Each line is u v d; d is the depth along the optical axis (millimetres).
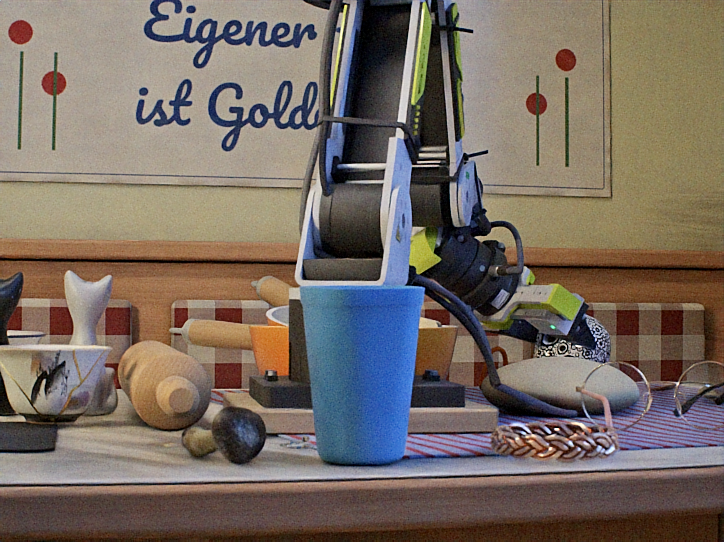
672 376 2021
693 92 2108
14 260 1802
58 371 1003
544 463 827
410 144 1120
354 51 1191
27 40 1846
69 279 1133
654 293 2039
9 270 1800
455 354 1934
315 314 811
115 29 1878
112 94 1876
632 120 2080
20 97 1843
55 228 1857
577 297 1384
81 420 1085
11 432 954
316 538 819
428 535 837
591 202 2060
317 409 819
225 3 1918
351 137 1160
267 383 1031
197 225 1908
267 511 749
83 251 1811
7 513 713
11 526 713
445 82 1292
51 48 1855
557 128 2044
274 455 863
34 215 1850
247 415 816
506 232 2024
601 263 2002
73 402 1016
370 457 806
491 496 782
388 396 806
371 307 798
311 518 755
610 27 2073
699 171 2109
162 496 734
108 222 1876
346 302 794
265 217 1932
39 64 1850
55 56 1856
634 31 2083
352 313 795
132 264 1842
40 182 1853
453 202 1320
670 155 2096
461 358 1936
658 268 2043
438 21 1274
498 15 2022
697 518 885
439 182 1325
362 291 795
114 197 1879
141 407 1001
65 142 1858
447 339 1272
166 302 1853
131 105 1882
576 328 1383
